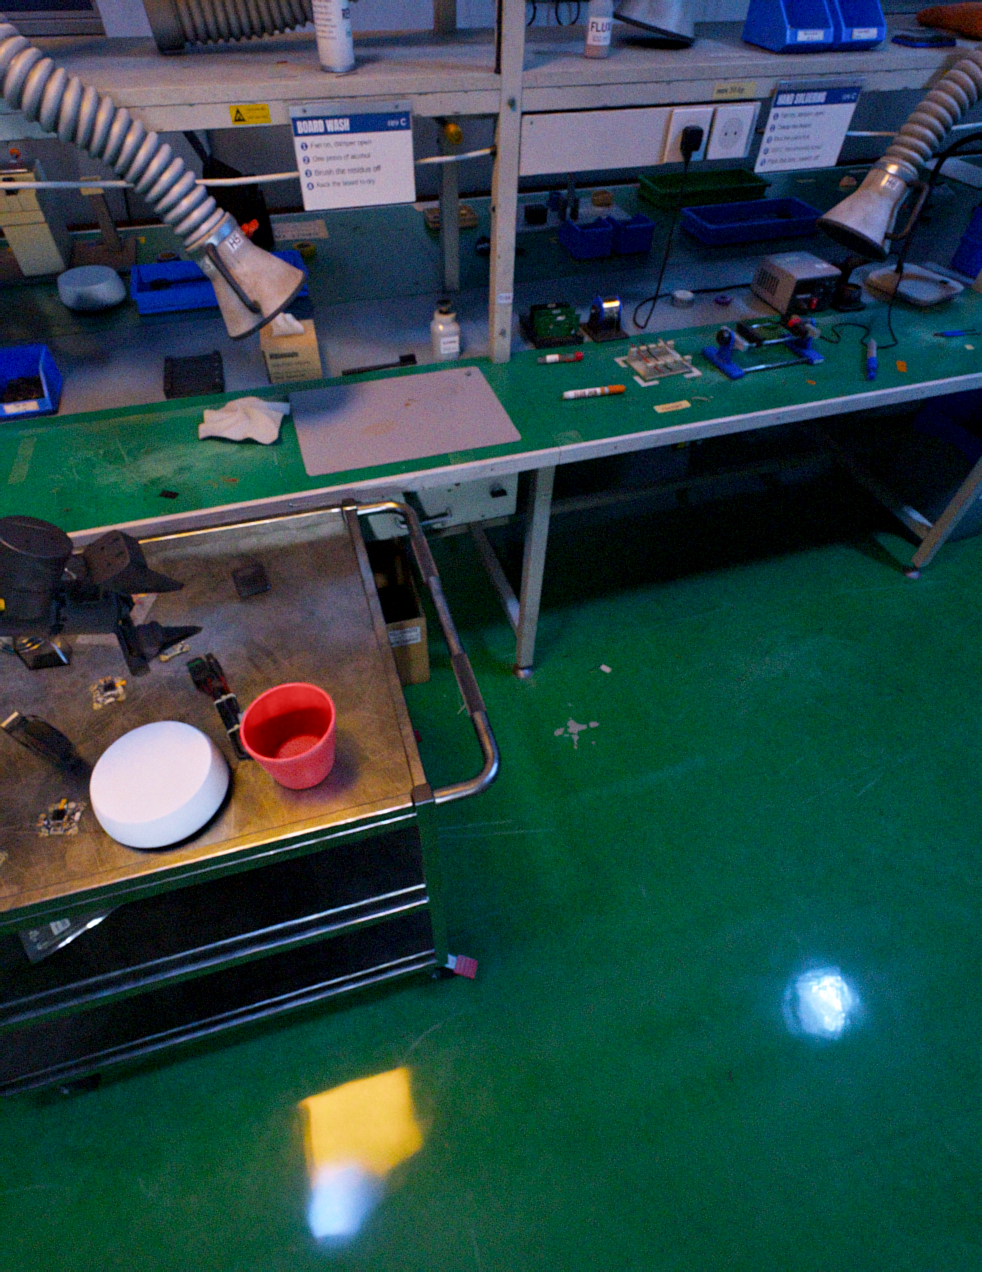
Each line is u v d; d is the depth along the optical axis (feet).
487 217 6.944
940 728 6.087
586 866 5.185
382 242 6.442
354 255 6.222
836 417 9.462
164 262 5.624
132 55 3.794
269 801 2.656
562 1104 4.195
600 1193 3.920
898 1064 4.374
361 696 2.994
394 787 2.708
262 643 3.180
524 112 3.936
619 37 4.514
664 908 4.991
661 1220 3.848
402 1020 4.476
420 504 4.469
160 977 3.128
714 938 4.860
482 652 6.546
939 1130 4.151
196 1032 3.942
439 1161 3.999
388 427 4.371
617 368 4.960
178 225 3.388
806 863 5.239
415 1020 4.478
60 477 3.970
